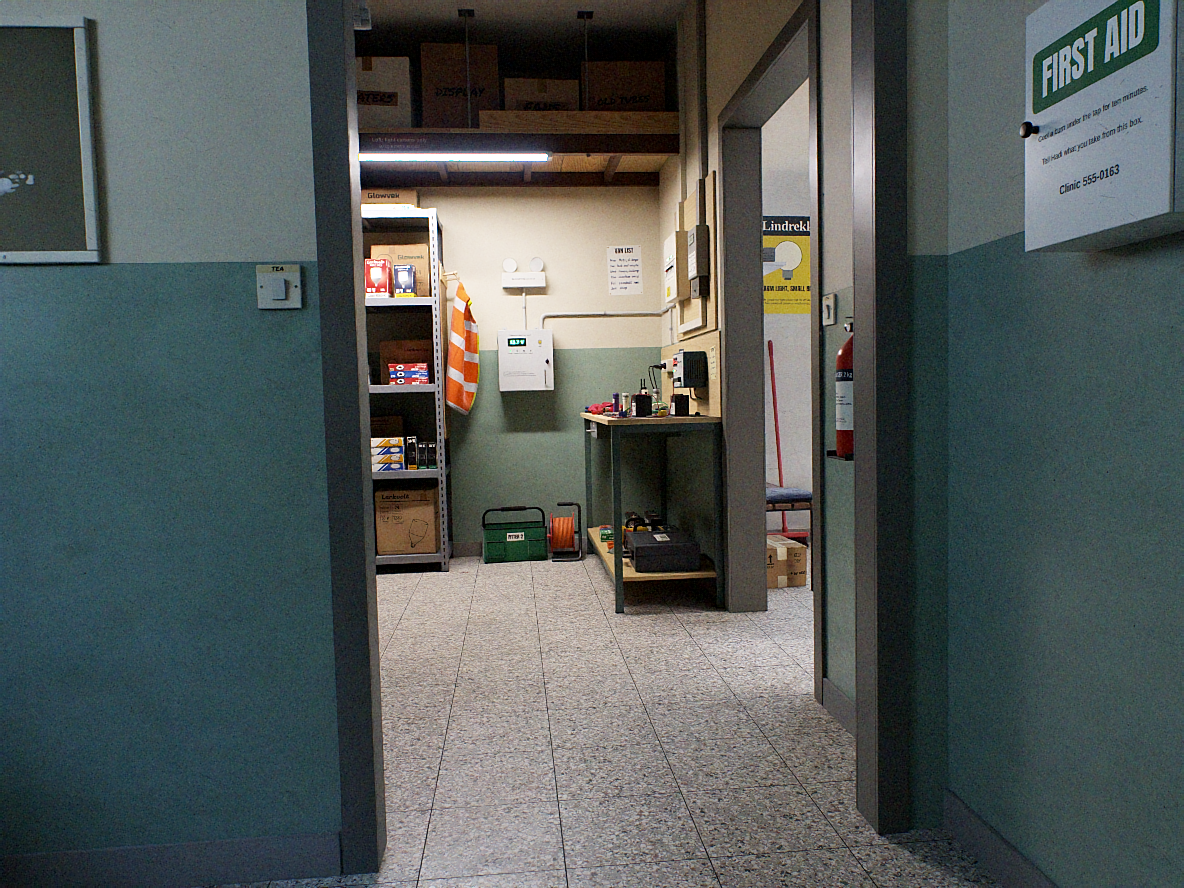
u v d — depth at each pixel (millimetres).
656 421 3772
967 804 1819
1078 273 1414
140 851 1726
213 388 1700
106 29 1643
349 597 1737
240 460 1713
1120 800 1353
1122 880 1354
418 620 3779
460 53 4375
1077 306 1419
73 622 1700
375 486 5188
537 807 2041
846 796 2058
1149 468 1269
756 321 3712
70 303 1665
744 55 3315
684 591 4202
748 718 2561
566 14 4381
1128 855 1338
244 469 1715
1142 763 1302
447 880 1743
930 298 1831
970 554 1777
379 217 4826
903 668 1860
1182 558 1212
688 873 1746
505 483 5263
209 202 1679
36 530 1683
